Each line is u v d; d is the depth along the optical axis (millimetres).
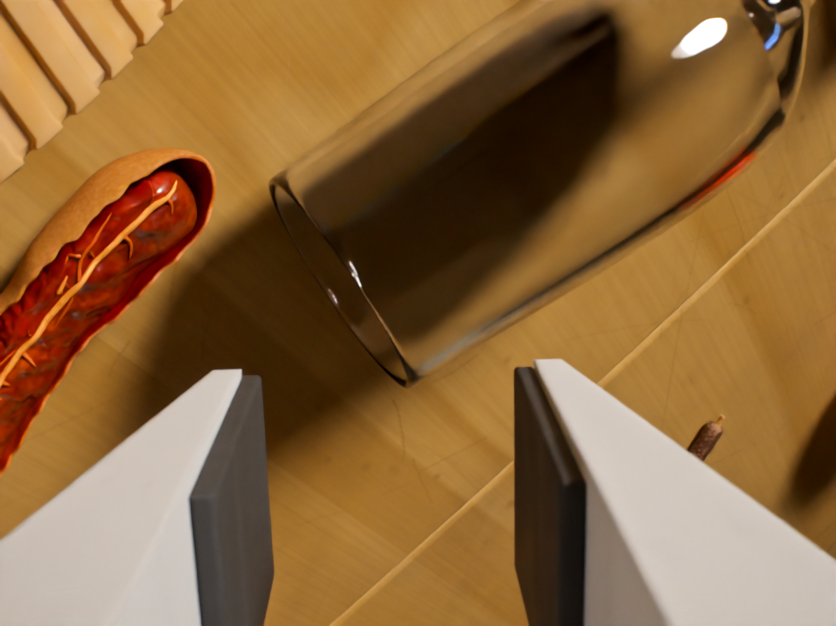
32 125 103
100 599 62
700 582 62
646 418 394
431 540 369
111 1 107
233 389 107
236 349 275
